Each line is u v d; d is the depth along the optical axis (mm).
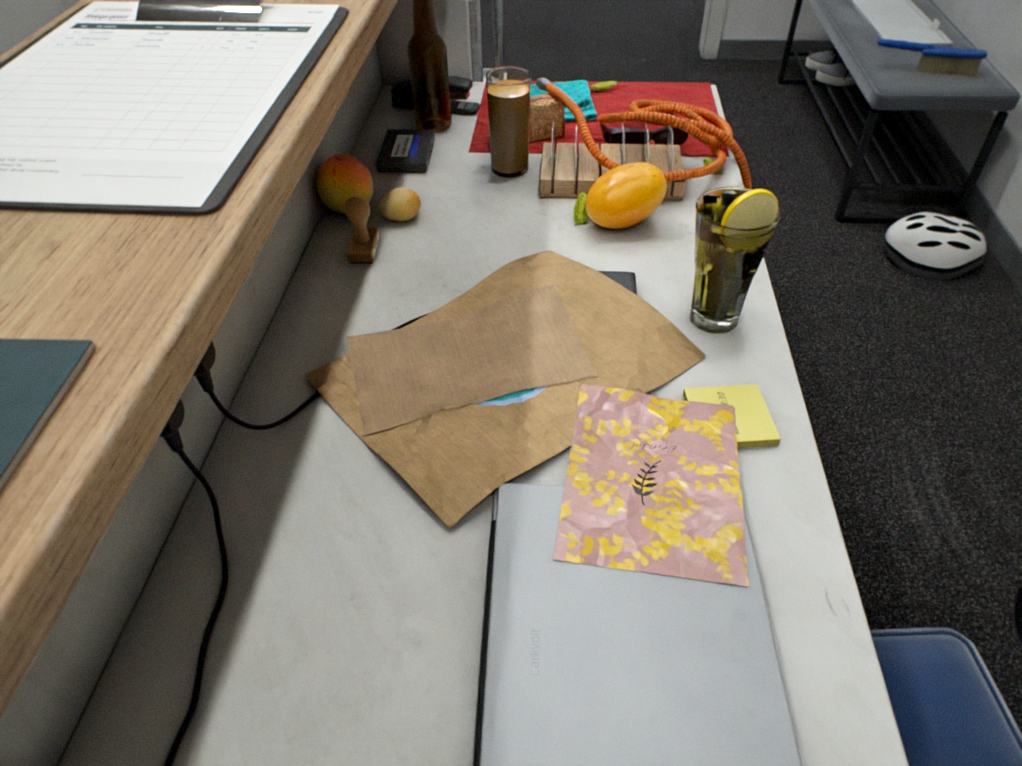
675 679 548
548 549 628
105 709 559
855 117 2862
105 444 289
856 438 1715
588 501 661
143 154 447
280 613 611
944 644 880
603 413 744
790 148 2700
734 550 622
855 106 2626
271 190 435
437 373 806
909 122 2802
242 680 572
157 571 642
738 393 766
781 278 2151
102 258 377
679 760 508
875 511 1570
